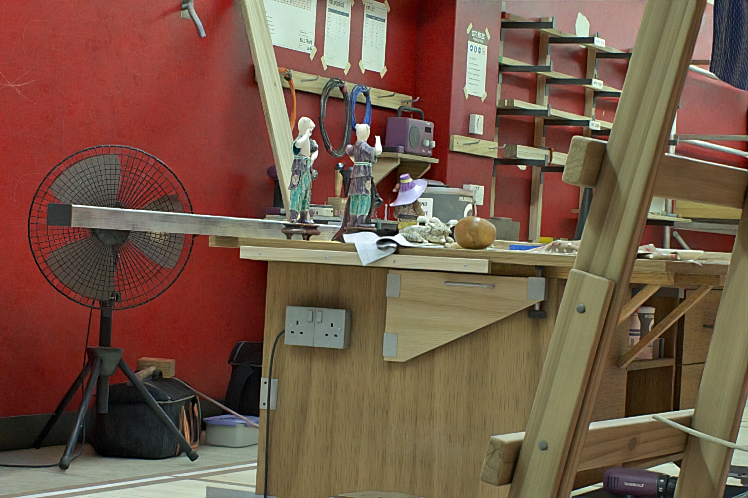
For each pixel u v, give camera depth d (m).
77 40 6.365
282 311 4.342
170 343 6.952
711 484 2.054
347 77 8.040
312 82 7.734
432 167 8.559
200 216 4.063
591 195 4.579
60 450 6.247
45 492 5.212
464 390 4.158
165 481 5.589
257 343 7.051
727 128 12.765
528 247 4.562
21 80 6.114
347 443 4.269
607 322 1.655
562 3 10.097
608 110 10.779
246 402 6.975
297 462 4.319
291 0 7.594
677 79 1.646
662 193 1.819
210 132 7.118
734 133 12.909
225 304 7.273
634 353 4.494
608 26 10.712
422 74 8.592
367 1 8.161
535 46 9.805
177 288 6.975
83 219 3.651
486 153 8.841
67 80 6.328
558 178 10.171
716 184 1.942
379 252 4.065
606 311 1.650
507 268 4.145
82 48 6.392
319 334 4.259
